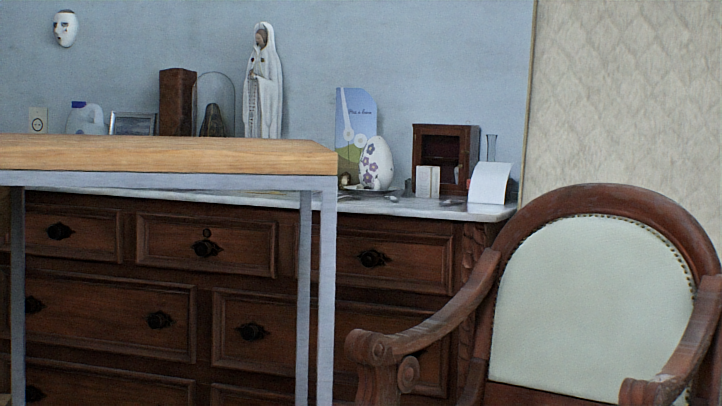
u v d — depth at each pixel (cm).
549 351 217.0
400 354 202.4
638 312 207.3
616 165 257.0
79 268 302.0
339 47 321.8
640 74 259.5
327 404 168.2
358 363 198.8
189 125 334.4
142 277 294.4
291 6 326.6
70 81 358.9
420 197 290.0
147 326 294.8
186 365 291.3
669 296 204.6
